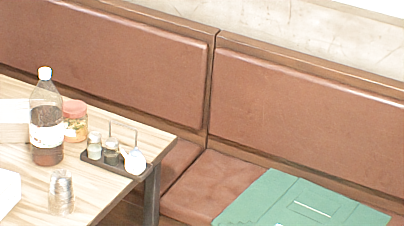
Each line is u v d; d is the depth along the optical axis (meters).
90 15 3.279
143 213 3.045
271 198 3.115
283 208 3.070
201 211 3.035
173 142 2.897
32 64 3.524
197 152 3.324
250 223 2.995
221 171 3.228
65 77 3.476
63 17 3.342
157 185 2.979
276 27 3.052
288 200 3.109
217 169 3.236
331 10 2.930
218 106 3.201
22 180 2.675
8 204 2.539
